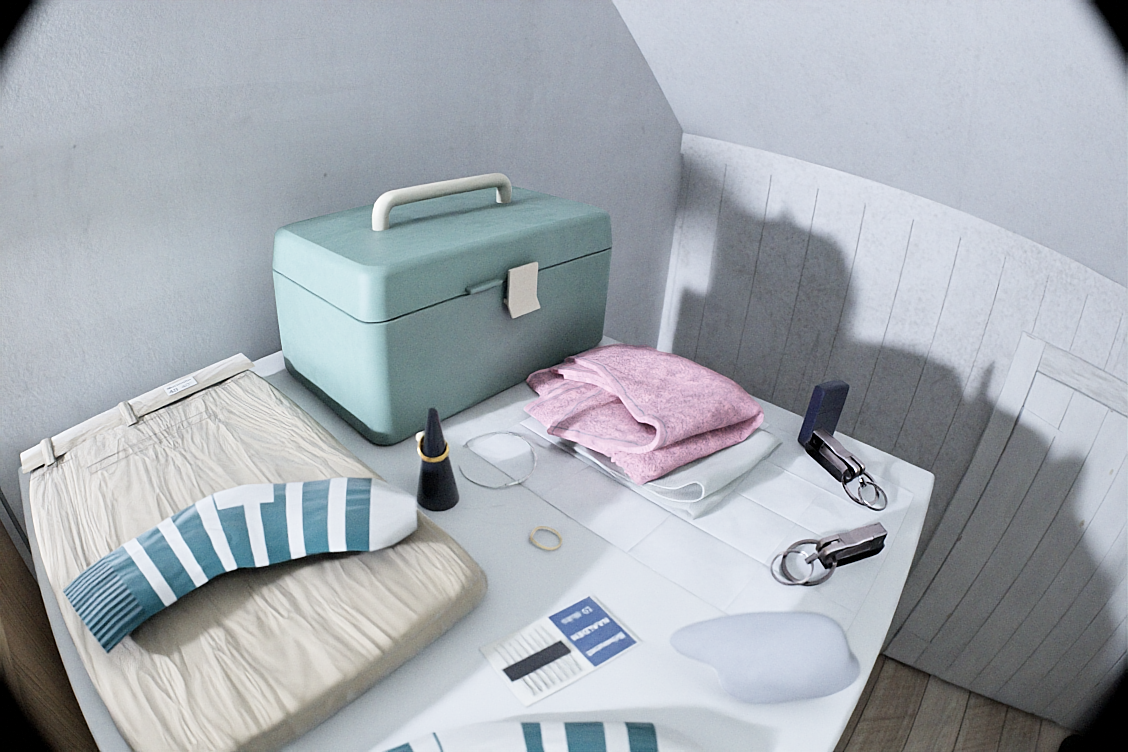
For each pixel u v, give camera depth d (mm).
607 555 363
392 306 394
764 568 354
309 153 538
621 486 423
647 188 1070
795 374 1140
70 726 235
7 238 300
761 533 384
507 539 369
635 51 889
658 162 1068
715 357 1249
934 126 672
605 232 556
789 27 665
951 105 609
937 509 1004
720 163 1089
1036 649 864
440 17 586
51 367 375
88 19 283
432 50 600
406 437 450
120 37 320
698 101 969
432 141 658
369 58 543
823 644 236
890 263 939
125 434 363
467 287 441
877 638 297
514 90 725
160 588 235
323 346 444
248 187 497
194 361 512
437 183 489
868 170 881
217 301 514
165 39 358
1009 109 532
